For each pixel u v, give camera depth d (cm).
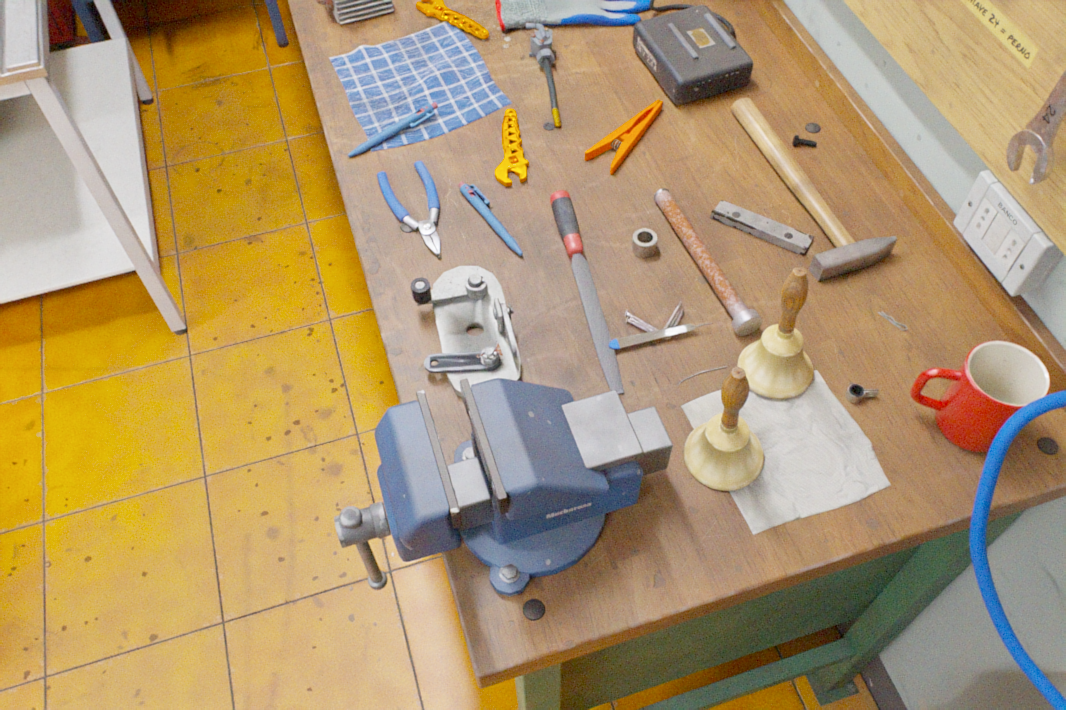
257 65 274.9
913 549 121.9
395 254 111.8
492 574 87.0
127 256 201.6
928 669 144.7
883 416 97.4
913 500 91.8
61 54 243.0
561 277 109.3
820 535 89.8
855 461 94.3
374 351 213.6
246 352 214.1
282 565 183.8
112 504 192.2
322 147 253.8
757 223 113.0
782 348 95.5
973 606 127.6
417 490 75.7
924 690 147.8
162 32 285.0
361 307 221.2
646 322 105.2
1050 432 96.0
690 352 102.7
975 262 104.8
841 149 120.9
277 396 206.9
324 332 217.1
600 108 126.5
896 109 114.7
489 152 121.9
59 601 180.4
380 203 116.8
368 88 129.7
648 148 121.7
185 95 267.5
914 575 124.2
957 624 132.9
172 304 208.4
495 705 167.5
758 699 167.3
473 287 104.2
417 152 122.1
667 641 120.5
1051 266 95.2
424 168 118.8
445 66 131.0
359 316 219.6
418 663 172.1
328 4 135.5
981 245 100.7
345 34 137.1
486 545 88.0
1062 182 88.1
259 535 187.6
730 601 88.3
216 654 173.8
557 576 87.9
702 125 124.1
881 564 123.0
